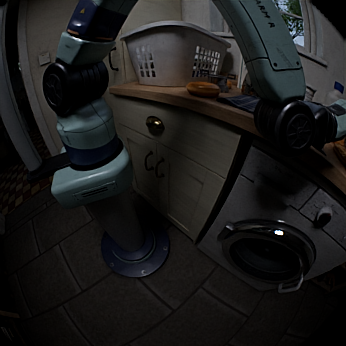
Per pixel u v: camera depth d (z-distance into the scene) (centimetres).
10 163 176.3
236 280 63.5
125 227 52.0
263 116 13.6
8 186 130.1
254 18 5.4
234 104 29.3
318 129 8.9
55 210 108.4
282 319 26.5
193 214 66.6
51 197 119.9
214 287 62.9
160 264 74.7
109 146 31.3
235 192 40.4
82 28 11.3
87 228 97.6
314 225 20.2
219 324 42.0
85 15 9.7
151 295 62.4
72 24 10.5
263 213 34.7
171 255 82.9
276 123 10.9
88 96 23.7
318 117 8.3
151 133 57.5
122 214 46.4
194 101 33.0
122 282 68.5
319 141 9.5
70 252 80.7
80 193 29.3
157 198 87.1
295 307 28.5
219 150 37.4
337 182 11.9
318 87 28.7
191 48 36.6
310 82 31.4
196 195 57.3
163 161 61.0
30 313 30.5
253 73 11.4
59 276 64.4
